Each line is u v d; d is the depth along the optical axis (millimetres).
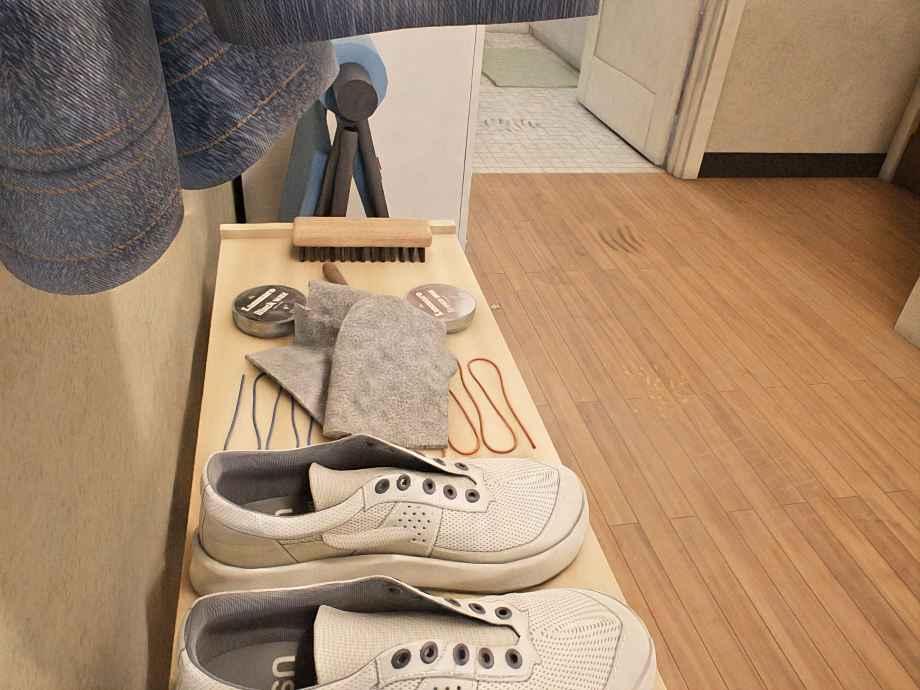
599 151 2891
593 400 1541
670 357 1702
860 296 2038
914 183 2755
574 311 1841
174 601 603
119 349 467
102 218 190
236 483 464
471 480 487
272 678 386
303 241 811
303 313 659
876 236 2406
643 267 2077
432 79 1425
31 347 313
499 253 2076
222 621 373
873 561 1232
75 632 349
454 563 465
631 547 1215
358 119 909
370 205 1072
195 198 884
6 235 194
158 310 606
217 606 361
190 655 329
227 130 261
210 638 377
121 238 200
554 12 193
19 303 302
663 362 1682
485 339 729
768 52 2506
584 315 1829
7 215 186
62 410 349
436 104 1455
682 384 1615
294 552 437
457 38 1391
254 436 584
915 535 1291
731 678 1030
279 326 692
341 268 826
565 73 3877
